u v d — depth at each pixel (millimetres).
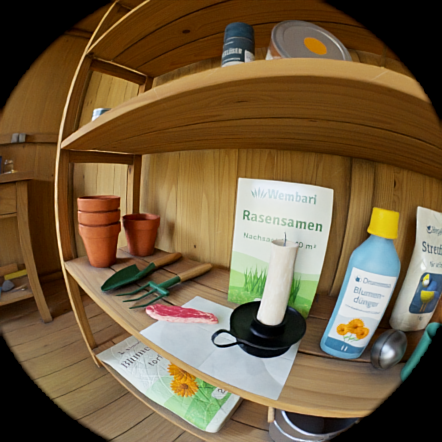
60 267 1308
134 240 623
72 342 696
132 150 607
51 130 1032
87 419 292
